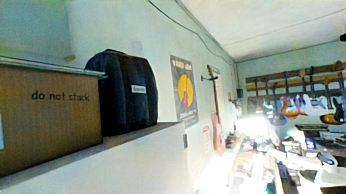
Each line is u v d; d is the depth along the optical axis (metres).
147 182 0.353
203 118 1.577
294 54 3.470
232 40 2.447
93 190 0.247
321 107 3.034
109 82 0.396
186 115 1.248
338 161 1.118
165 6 1.150
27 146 0.223
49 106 0.250
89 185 0.243
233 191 1.801
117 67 0.417
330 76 3.176
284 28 2.202
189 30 1.514
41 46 0.466
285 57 3.554
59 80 0.267
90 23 0.610
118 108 0.399
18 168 0.214
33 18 0.460
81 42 0.570
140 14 0.885
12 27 0.422
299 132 3.452
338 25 2.390
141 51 0.855
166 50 1.092
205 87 1.740
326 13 1.944
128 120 0.428
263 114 3.456
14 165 0.211
